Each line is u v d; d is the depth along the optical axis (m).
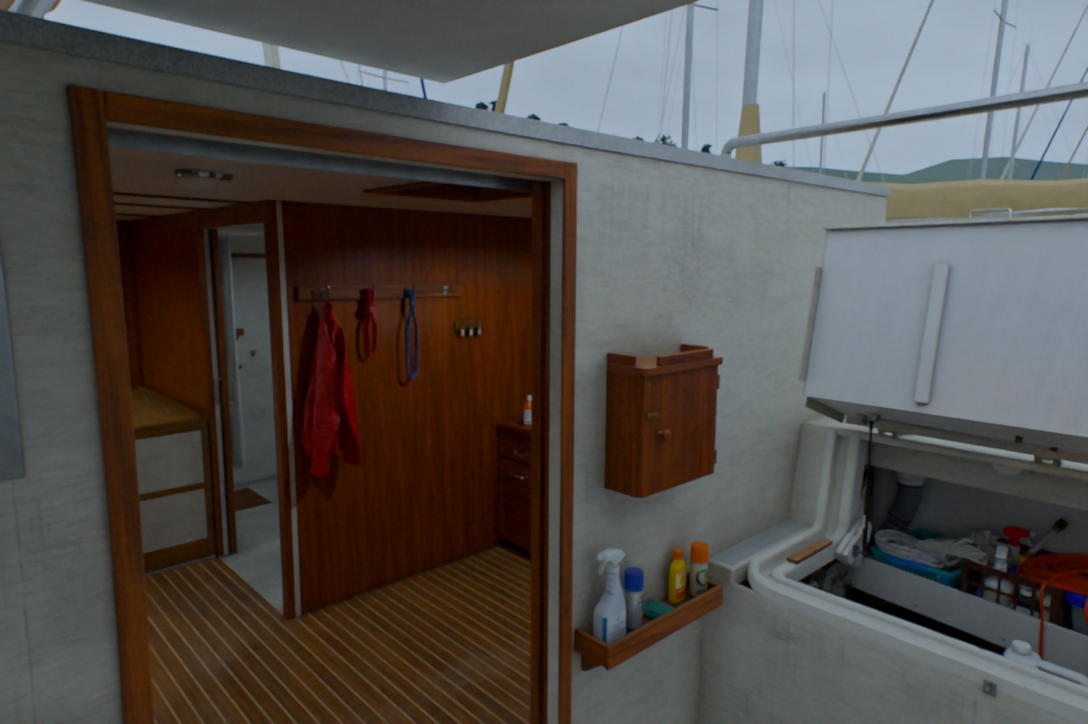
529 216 4.158
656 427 1.937
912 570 2.736
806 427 2.800
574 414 1.890
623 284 1.986
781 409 2.695
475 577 3.960
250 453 5.664
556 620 1.961
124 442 1.161
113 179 2.504
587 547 2.005
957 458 2.582
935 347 2.128
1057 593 2.366
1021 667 1.830
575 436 1.919
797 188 2.589
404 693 2.902
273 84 1.264
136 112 1.123
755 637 2.312
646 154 1.979
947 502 2.986
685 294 2.192
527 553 4.281
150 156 1.941
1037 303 1.972
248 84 1.235
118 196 3.159
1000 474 2.390
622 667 2.180
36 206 1.060
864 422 2.547
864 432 2.650
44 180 1.064
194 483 4.103
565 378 1.850
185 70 1.167
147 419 4.068
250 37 1.223
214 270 4.019
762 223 2.452
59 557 1.130
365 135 1.389
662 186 2.056
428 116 1.486
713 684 2.456
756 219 2.423
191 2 1.066
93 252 1.104
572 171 1.784
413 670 3.063
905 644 1.963
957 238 2.128
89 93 1.080
